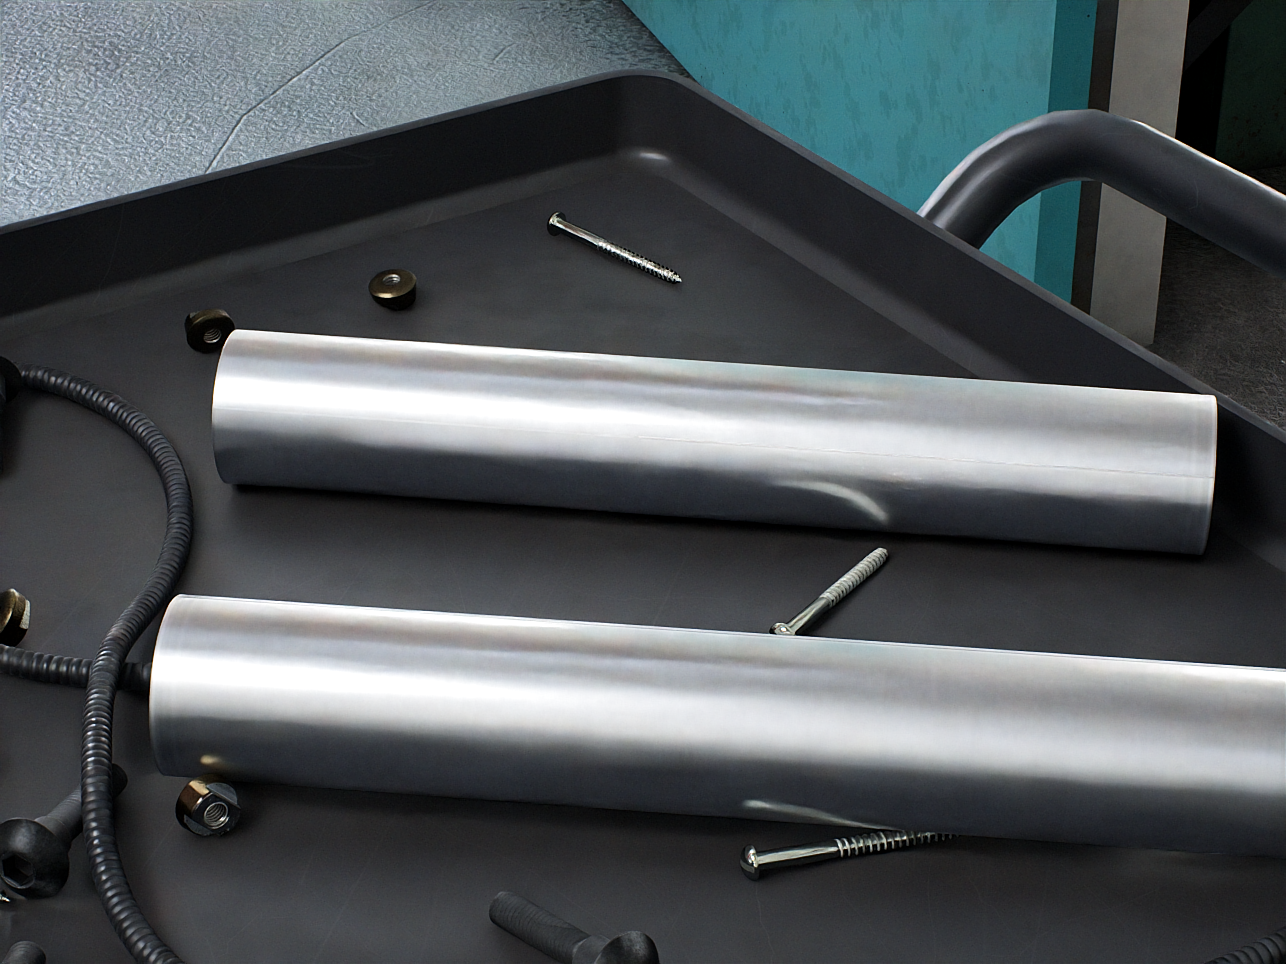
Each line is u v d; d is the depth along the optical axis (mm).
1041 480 717
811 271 872
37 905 618
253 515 753
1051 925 613
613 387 732
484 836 638
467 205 908
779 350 830
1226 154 3285
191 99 3475
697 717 615
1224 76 3233
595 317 847
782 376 734
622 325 843
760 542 742
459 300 856
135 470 772
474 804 648
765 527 748
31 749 665
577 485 735
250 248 873
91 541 742
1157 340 2962
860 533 746
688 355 827
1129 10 2751
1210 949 607
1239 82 3243
